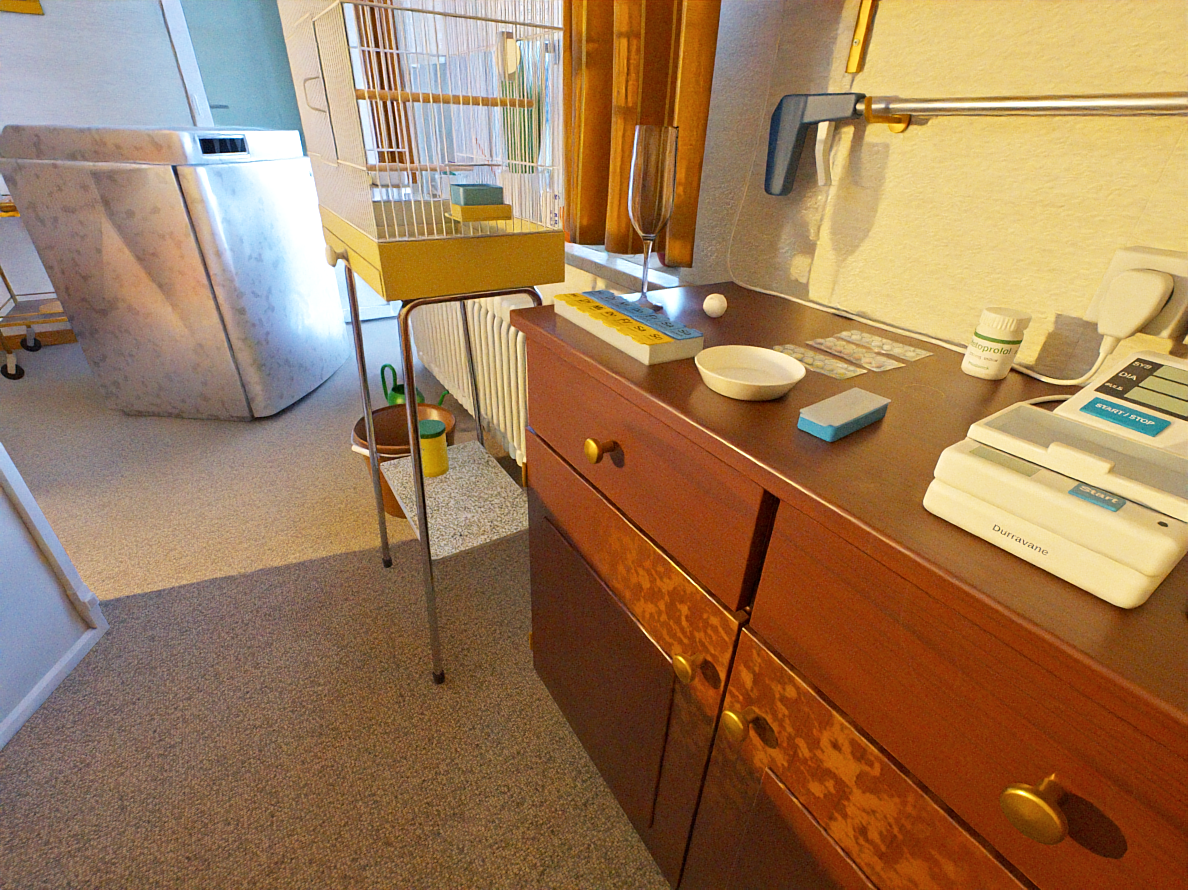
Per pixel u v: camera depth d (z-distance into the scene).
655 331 0.610
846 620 0.404
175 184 1.709
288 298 2.137
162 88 2.607
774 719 0.504
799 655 0.455
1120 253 0.499
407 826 0.936
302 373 2.265
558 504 0.804
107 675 1.170
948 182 0.641
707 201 0.960
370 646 1.255
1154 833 0.273
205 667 1.194
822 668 0.437
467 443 1.422
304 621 1.312
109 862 0.878
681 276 1.063
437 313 1.980
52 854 0.886
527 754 1.050
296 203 2.149
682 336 0.598
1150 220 0.510
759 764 0.541
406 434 1.770
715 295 0.731
